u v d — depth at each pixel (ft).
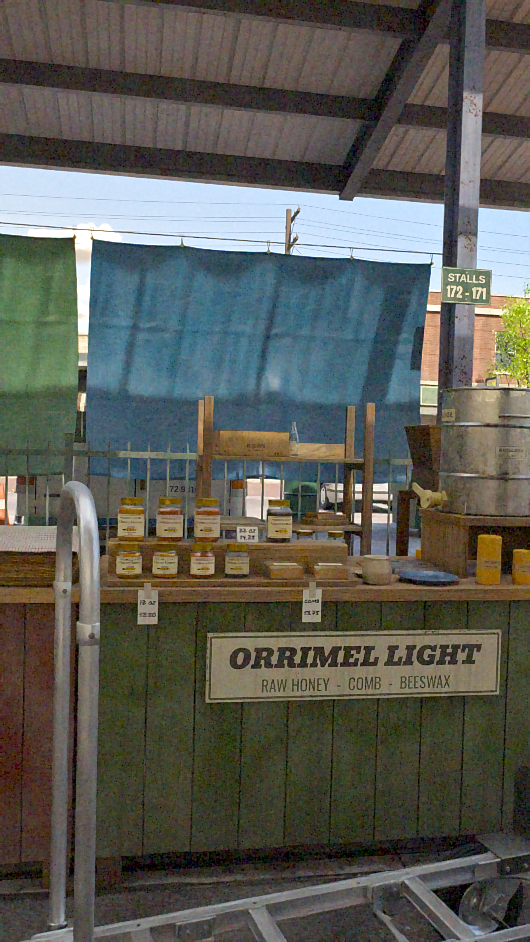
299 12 19.616
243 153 26.573
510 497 8.404
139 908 6.985
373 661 7.605
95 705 4.013
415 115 23.930
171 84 22.624
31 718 7.098
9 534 7.933
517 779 6.665
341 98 23.510
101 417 17.209
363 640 7.579
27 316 16.886
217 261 17.247
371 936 6.677
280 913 5.642
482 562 7.953
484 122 24.325
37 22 20.484
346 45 21.463
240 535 7.934
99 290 16.898
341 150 26.305
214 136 25.576
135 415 17.497
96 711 4.023
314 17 19.686
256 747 7.473
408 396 18.537
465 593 7.708
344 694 7.565
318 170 27.055
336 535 9.437
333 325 17.974
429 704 7.765
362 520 13.611
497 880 6.394
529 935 5.273
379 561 7.691
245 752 7.456
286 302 17.725
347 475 14.764
